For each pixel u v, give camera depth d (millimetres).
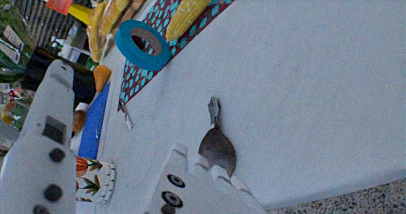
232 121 304
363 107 186
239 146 281
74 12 2477
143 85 599
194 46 453
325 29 238
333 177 188
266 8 323
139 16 902
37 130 64
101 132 776
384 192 681
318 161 202
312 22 254
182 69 461
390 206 652
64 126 78
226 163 274
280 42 283
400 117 161
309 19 258
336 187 185
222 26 397
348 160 183
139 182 451
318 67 232
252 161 259
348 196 765
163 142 427
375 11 199
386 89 175
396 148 157
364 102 186
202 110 364
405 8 177
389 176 159
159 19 675
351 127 189
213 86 362
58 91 93
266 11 321
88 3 2985
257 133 266
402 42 173
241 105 301
